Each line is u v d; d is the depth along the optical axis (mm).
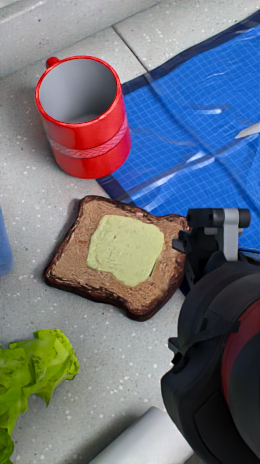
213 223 613
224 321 508
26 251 963
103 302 929
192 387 499
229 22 1099
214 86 1050
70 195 993
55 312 930
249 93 1048
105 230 951
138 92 1051
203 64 1063
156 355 906
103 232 950
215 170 1001
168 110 1037
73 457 861
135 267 931
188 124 1029
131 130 1029
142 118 1035
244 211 617
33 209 987
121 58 1078
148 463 807
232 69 1063
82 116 1030
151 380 894
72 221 978
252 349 449
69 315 928
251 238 962
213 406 498
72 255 943
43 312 930
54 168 1010
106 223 955
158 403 883
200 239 666
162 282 925
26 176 1006
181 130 1026
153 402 883
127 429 832
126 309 914
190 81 1052
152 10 1111
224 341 497
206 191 990
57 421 877
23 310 932
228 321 503
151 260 934
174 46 1084
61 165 996
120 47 1086
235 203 982
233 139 1019
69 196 993
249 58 1070
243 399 445
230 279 561
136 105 1043
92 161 969
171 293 924
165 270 931
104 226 953
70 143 943
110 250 941
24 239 970
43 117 931
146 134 1026
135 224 952
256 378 434
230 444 502
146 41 1089
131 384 892
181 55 1072
